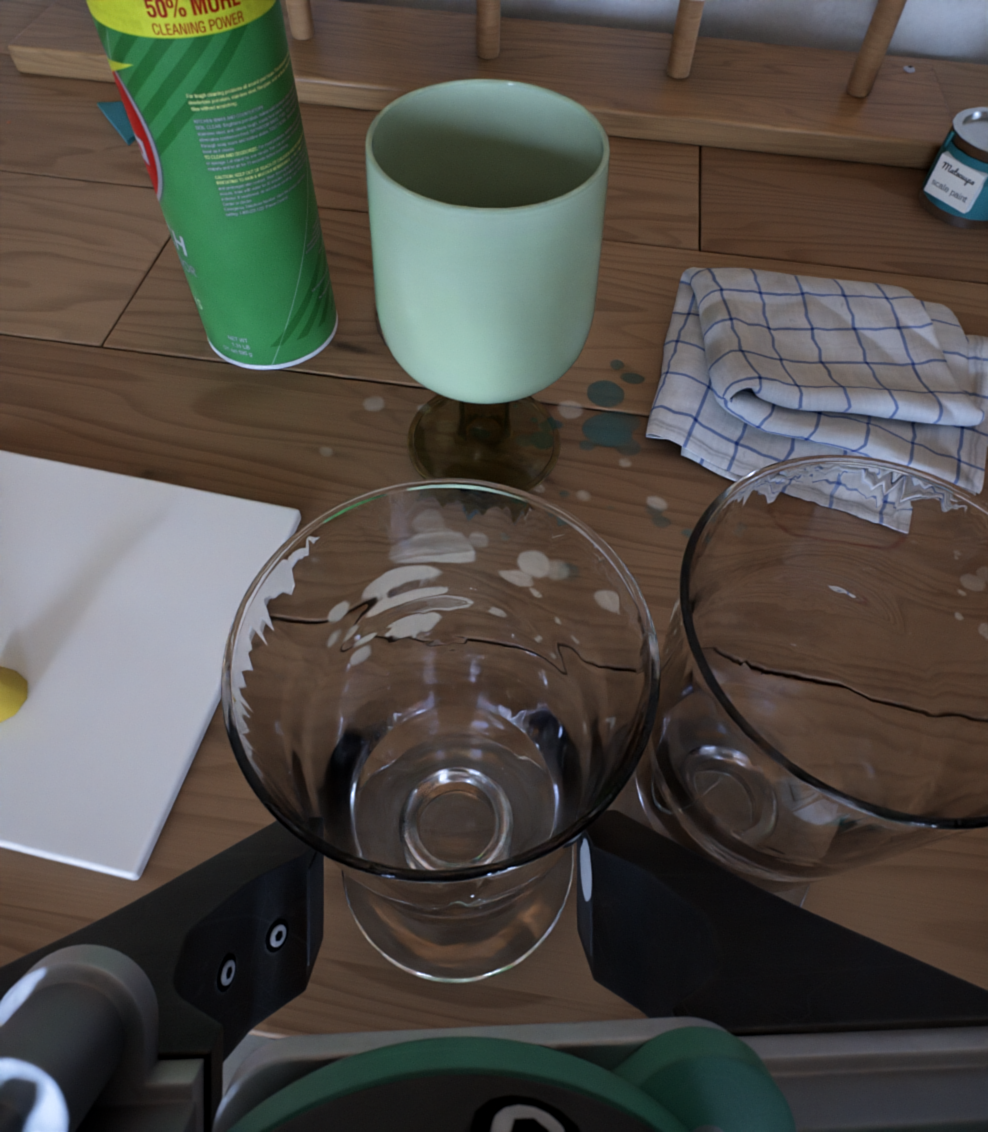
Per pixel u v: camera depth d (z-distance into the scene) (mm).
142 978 86
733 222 467
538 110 272
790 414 360
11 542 317
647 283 433
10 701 274
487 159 292
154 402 372
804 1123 80
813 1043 90
